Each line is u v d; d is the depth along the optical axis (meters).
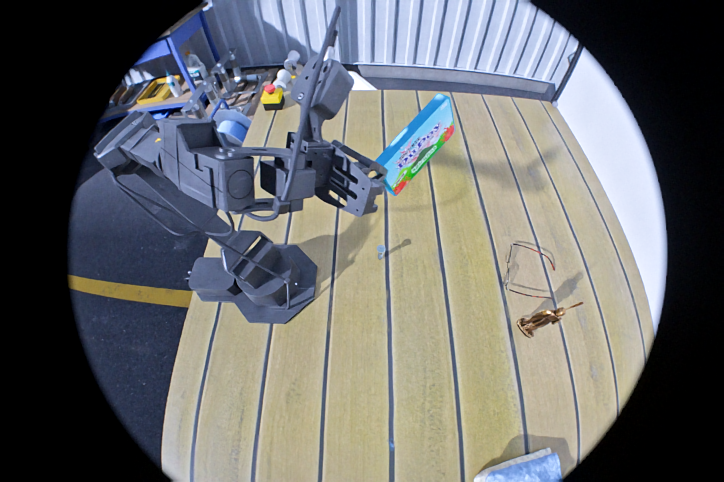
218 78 2.233
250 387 0.524
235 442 0.474
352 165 0.260
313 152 0.255
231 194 0.216
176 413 0.493
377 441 0.480
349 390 0.524
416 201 0.746
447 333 0.576
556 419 0.485
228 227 0.481
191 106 1.678
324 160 0.271
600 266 0.648
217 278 0.580
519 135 0.888
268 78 2.259
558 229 0.703
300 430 0.488
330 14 1.900
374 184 0.262
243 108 2.045
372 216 0.723
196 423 0.486
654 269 0.579
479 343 0.565
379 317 0.594
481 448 0.469
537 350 0.554
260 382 0.529
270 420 0.496
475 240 0.686
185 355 0.551
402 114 0.932
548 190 0.769
